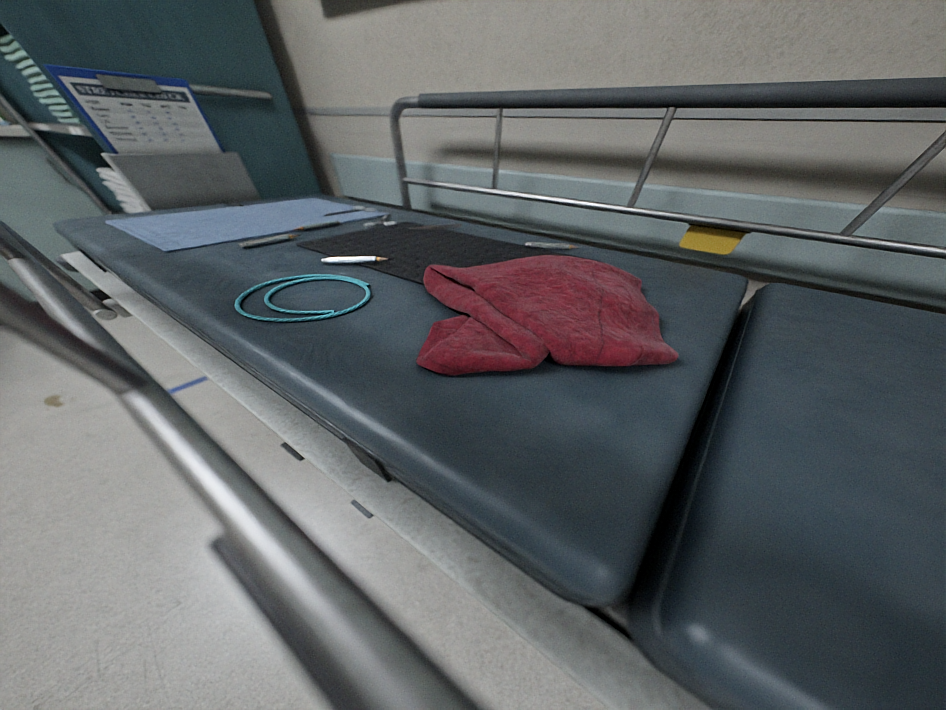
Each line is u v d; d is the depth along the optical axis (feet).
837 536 0.556
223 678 1.815
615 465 0.662
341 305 1.220
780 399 0.850
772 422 0.779
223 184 2.731
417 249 1.789
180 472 0.379
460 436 0.713
